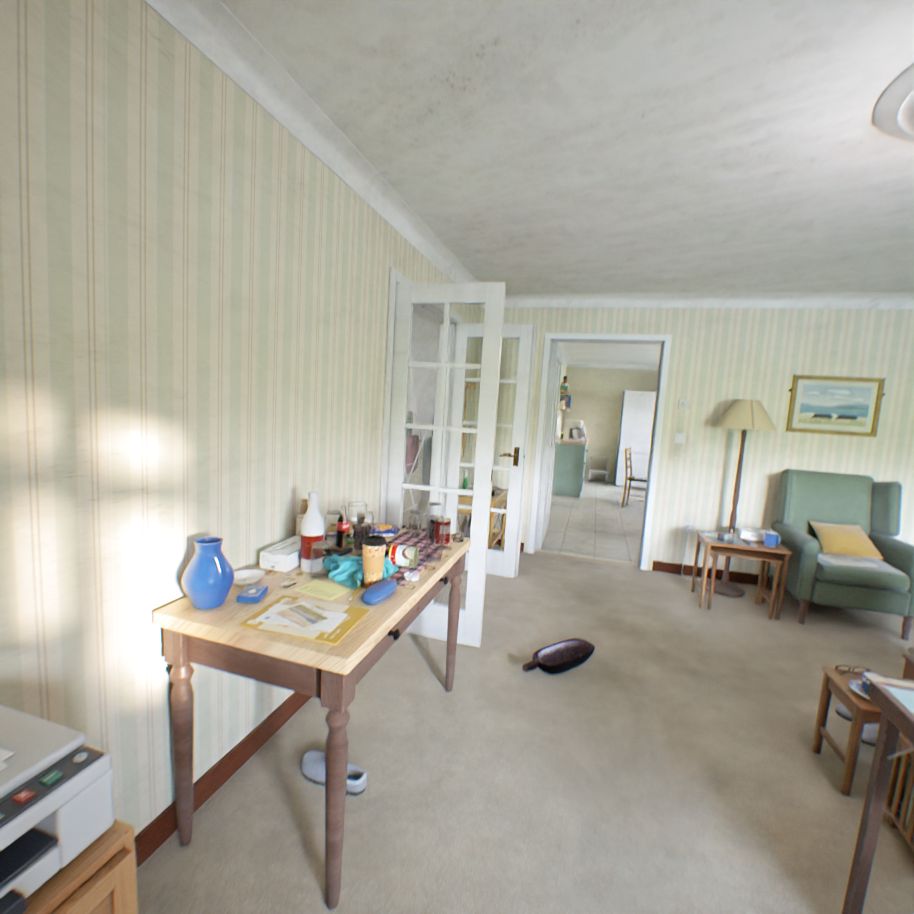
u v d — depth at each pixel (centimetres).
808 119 155.1
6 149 89.2
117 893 73.6
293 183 171.6
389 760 178.2
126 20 108.3
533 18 122.3
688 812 161.6
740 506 394.9
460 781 170.1
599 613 322.5
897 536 363.7
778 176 192.8
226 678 161.2
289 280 174.7
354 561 168.7
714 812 162.0
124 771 126.0
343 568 163.3
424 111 165.2
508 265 339.5
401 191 230.0
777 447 383.0
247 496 163.6
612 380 945.8
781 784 176.2
